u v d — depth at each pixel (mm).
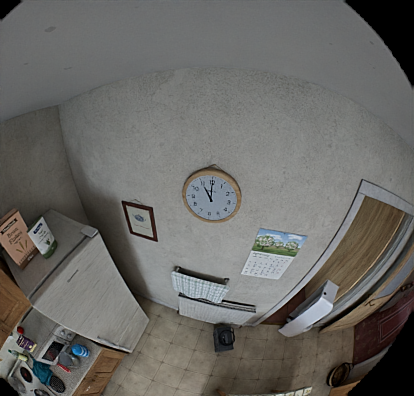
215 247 965
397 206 295
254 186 683
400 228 334
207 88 535
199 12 126
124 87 630
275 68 353
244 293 1149
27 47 74
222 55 337
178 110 624
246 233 830
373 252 647
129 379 905
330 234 629
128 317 1139
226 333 1297
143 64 423
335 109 364
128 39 211
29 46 76
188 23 166
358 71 97
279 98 456
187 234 987
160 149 752
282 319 1504
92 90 681
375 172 362
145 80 586
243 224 808
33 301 365
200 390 822
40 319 604
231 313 1236
